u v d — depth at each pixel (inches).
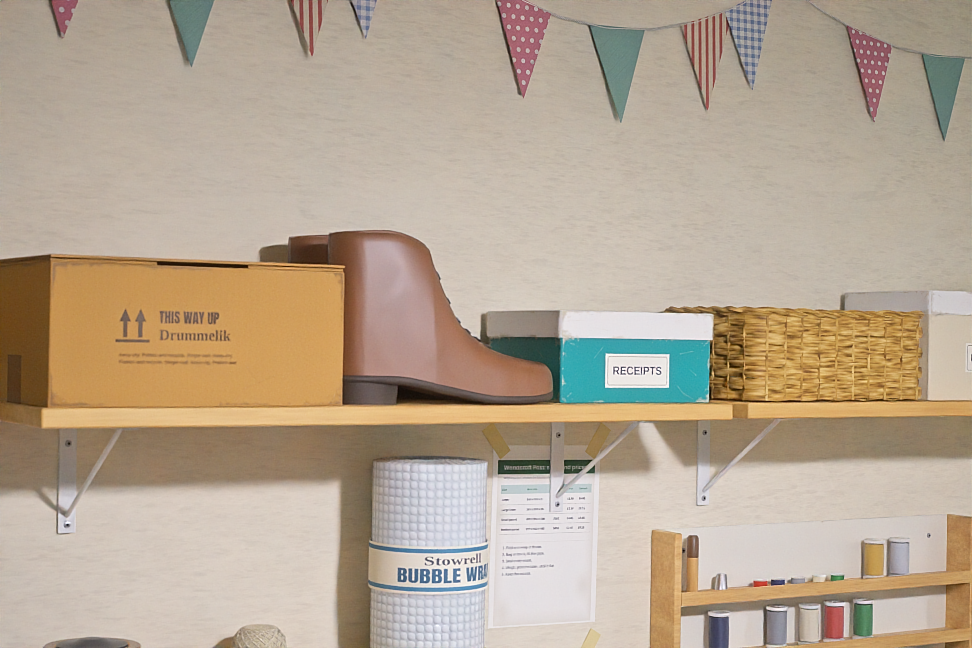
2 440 74.57
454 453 86.00
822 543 97.96
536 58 88.02
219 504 79.66
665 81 92.63
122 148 77.30
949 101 102.97
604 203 90.61
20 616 74.96
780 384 85.72
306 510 81.90
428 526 78.33
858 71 99.66
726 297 94.74
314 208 82.11
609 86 90.17
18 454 74.92
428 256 75.51
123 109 77.33
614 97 90.26
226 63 79.84
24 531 75.05
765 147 96.14
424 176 85.14
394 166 84.29
